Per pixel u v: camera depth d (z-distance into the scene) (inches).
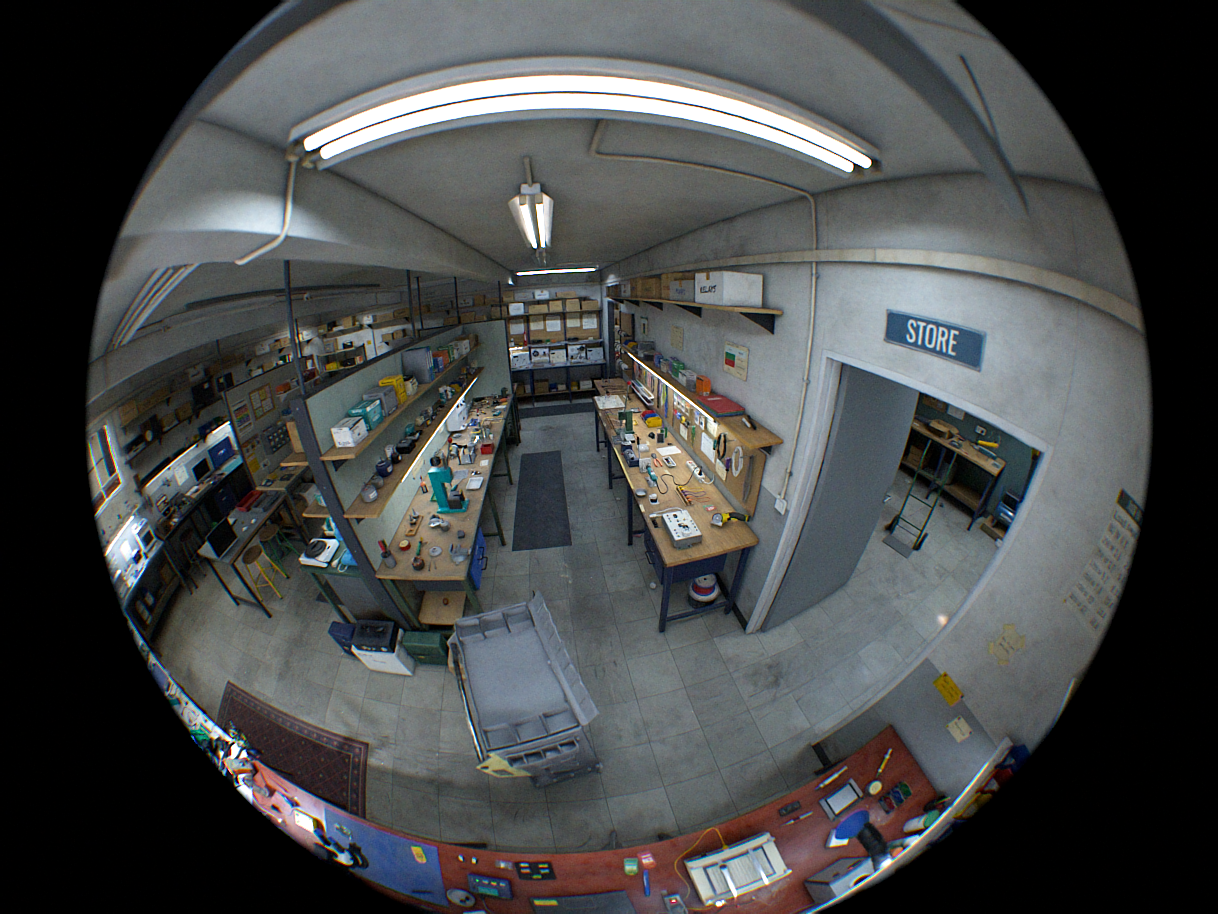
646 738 51.96
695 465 107.82
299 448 50.07
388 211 38.22
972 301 20.99
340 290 123.34
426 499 90.75
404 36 7.09
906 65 2.77
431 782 32.20
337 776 20.26
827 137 20.49
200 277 21.16
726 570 92.54
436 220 57.16
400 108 13.09
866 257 35.41
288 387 110.98
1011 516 70.89
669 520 80.65
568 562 111.64
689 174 43.07
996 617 14.63
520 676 39.01
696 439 109.31
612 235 102.69
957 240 20.48
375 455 71.30
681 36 11.77
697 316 99.28
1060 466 10.11
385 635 59.11
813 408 54.34
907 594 75.40
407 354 90.82
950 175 17.25
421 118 15.70
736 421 74.30
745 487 79.25
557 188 49.62
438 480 82.80
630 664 73.16
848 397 51.97
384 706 48.48
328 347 218.57
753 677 64.86
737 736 49.29
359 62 7.39
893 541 101.36
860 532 75.50
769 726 49.91
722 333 85.43
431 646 62.78
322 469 48.18
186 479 60.82
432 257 61.92
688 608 90.83
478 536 81.63
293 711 30.82
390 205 38.45
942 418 127.73
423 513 84.08
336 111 11.00
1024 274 12.12
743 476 80.76
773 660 68.64
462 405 141.79
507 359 185.44
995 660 11.65
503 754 25.67
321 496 53.03
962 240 19.75
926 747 14.08
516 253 130.06
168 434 48.64
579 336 281.18
